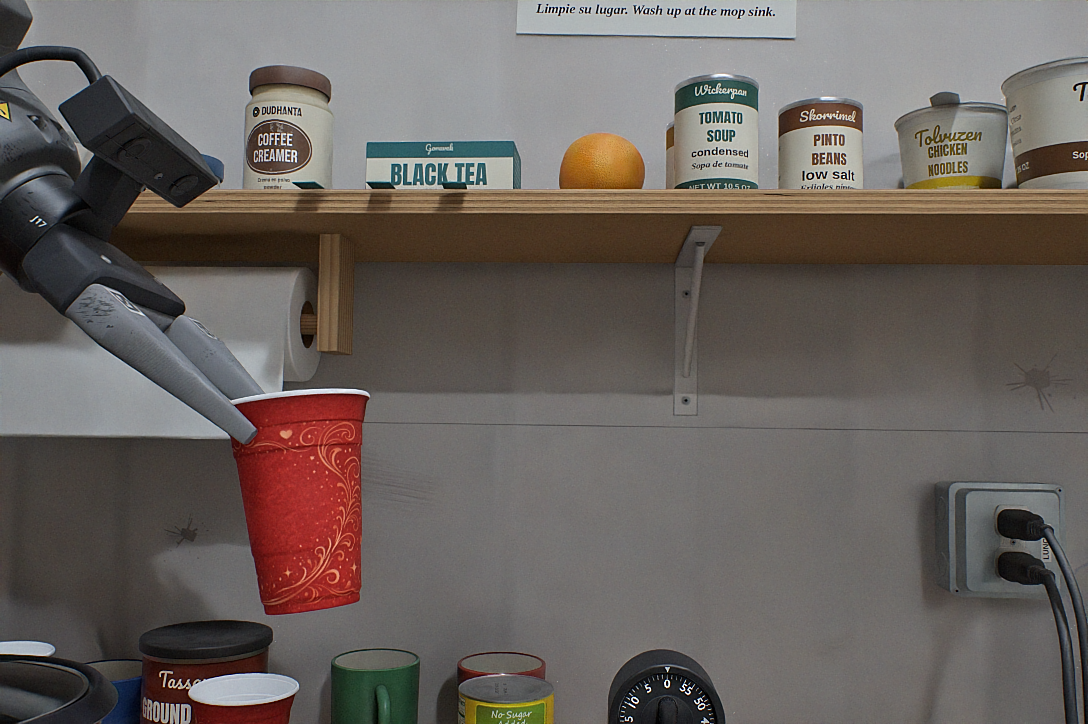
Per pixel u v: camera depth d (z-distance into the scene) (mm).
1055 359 928
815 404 939
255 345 786
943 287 939
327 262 819
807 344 943
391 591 952
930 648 919
